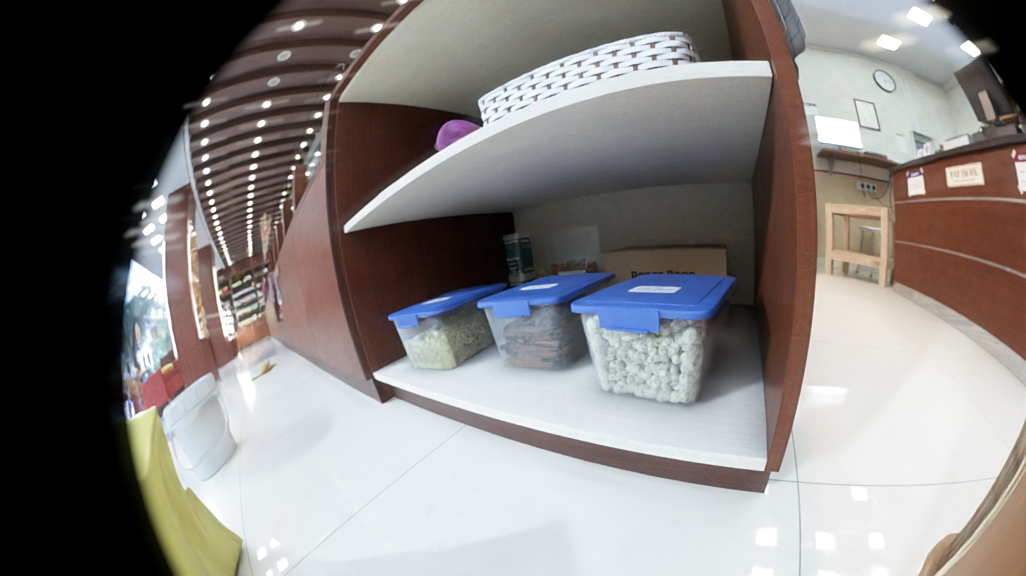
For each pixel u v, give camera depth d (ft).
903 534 0.660
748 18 0.456
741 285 2.751
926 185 2.525
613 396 1.442
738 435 1.061
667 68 0.587
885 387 1.639
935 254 2.803
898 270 4.338
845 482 1.040
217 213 3.962
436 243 2.542
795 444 1.367
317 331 2.573
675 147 1.326
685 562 0.901
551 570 0.919
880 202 6.182
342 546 0.868
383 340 2.158
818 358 2.236
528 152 1.209
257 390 2.914
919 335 2.398
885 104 4.317
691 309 1.051
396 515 1.122
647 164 1.723
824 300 4.057
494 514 1.180
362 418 2.004
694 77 0.575
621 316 1.165
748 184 2.315
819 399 1.692
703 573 0.844
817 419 1.512
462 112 2.325
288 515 0.918
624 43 0.810
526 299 1.558
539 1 0.877
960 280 2.174
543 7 0.950
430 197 1.618
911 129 4.189
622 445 1.159
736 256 2.658
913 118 3.872
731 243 2.627
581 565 0.937
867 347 2.303
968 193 1.427
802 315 0.703
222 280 9.799
